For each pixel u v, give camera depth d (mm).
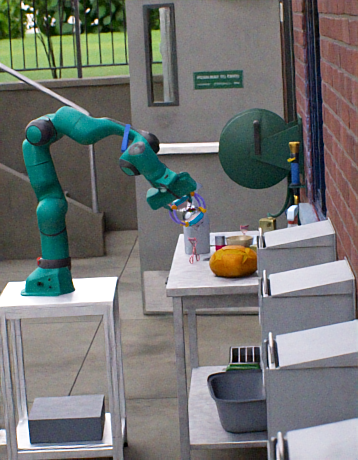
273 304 3429
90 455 5117
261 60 7524
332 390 2744
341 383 2741
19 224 9958
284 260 4114
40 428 5169
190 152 7648
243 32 7519
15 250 9993
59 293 5148
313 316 3430
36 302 5044
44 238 5148
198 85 7630
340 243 3913
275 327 3439
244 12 7497
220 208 7731
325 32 4093
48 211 5050
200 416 5123
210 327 7565
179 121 7694
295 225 4684
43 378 6666
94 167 9919
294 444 2234
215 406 5243
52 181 5125
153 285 7903
